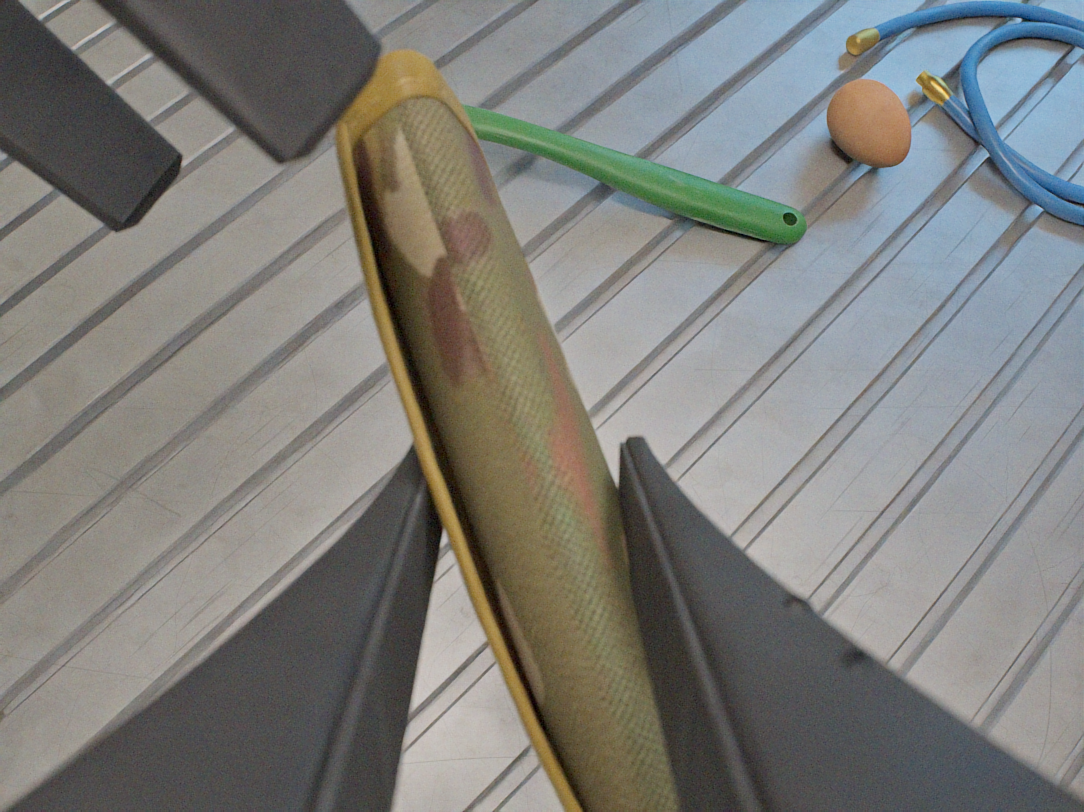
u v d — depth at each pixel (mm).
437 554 137
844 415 431
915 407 420
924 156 480
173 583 384
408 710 101
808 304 442
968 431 426
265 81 83
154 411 416
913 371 427
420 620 114
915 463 409
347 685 76
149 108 491
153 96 494
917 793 58
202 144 480
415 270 134
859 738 65
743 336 434
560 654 126
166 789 60
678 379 425
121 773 61
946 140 485
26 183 470
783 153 479
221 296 441
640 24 517
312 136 87
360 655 81
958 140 485
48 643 372
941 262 453
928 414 418
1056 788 58
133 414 416
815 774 61
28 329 434
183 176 481
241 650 79
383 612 88
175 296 441
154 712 69
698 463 408
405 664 99
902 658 385
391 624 90
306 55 86
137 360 427
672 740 91
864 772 61
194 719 68
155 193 146
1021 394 423
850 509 400
